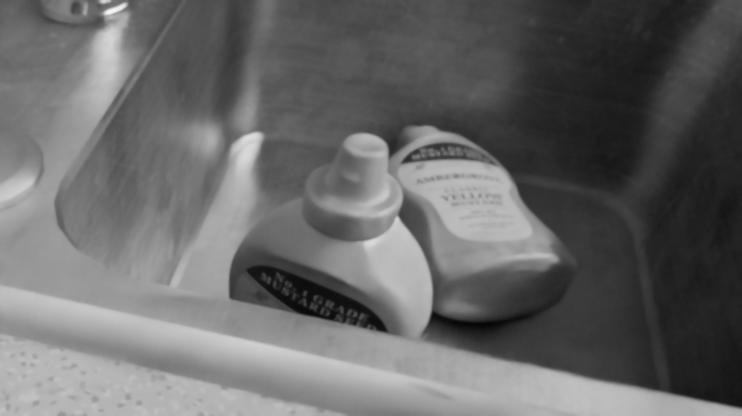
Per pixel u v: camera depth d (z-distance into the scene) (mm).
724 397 435
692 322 490
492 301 511
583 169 623
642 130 586
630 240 592
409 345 268
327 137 662
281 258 342
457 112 619
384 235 331
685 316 500
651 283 555
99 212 371
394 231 335
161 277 518
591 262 574
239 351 92
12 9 425
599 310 540
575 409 251
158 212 478
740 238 464
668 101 566
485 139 628
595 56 566
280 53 624
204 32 503
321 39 610
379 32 595
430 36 587
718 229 491
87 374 258
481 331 523
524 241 494
